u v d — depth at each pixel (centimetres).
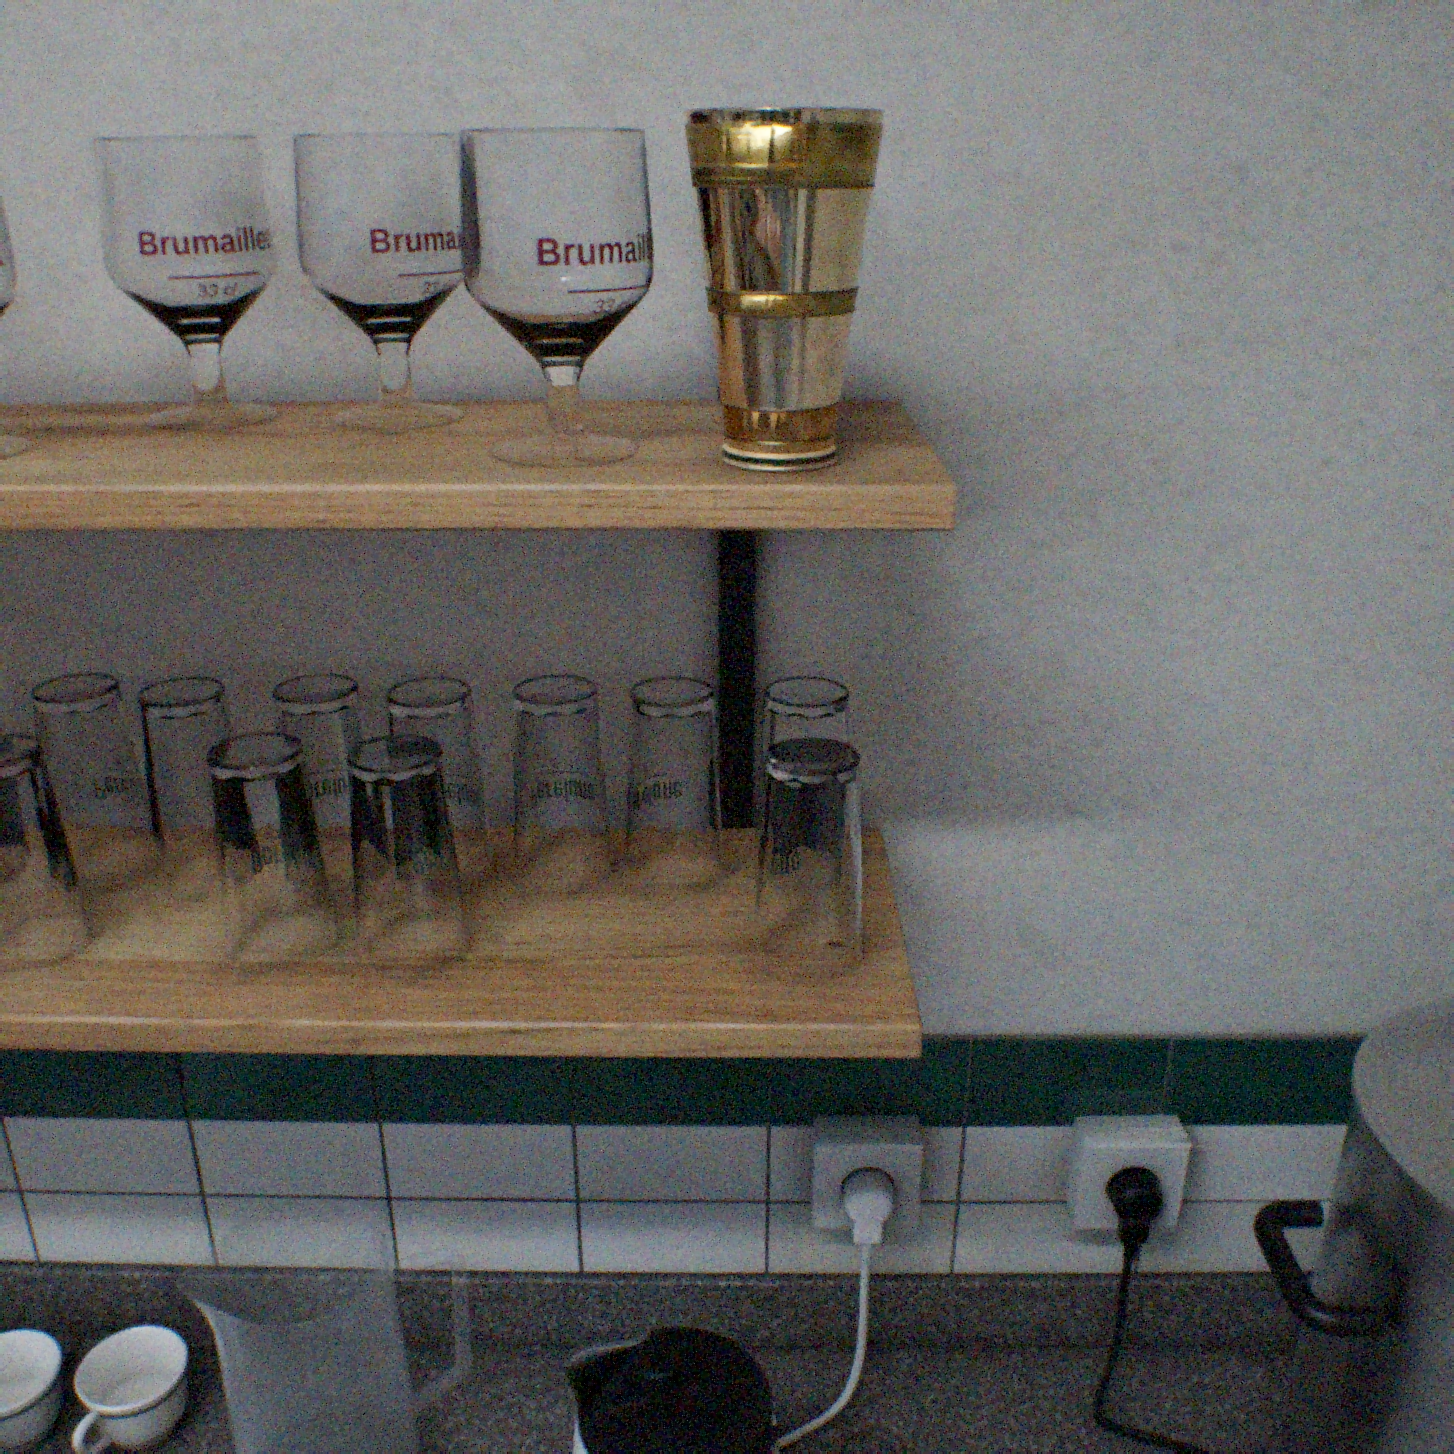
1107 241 82.7
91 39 78.8
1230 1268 112.1
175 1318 113.9
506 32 78.6
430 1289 112.3
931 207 82.0
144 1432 102.8
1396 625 91.7
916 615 91.7
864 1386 110.6
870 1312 112.8
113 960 79.9
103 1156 108.6
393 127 80.6
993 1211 109.9
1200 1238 110.9
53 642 92.9
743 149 59.0
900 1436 106.2
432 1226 110.9
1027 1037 103.8
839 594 91.2
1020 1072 104.7
